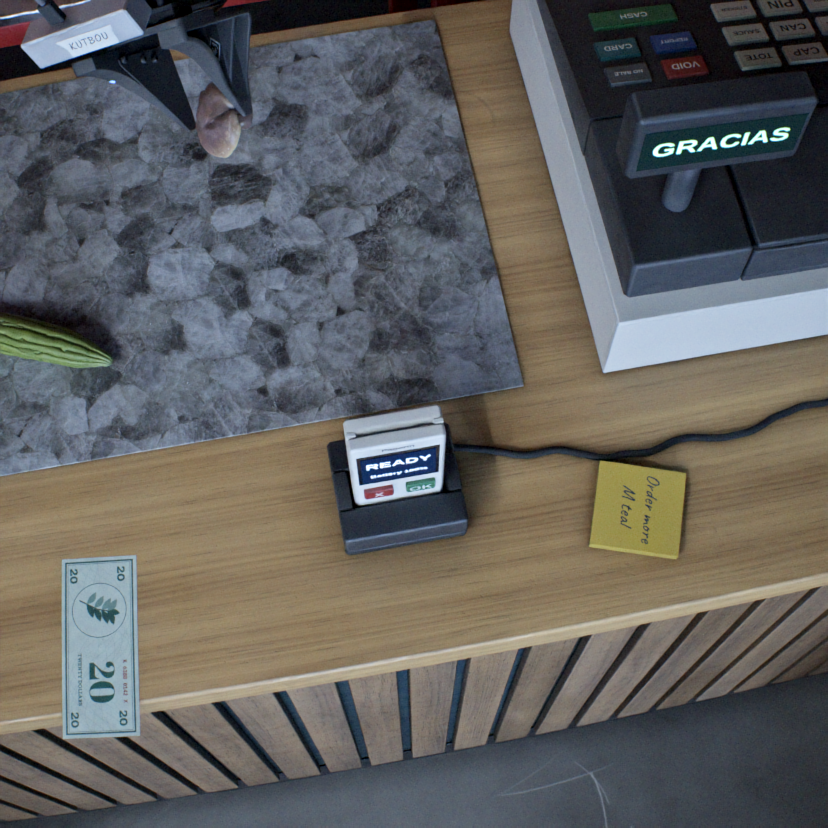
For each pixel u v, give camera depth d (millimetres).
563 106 1178
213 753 1536
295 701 1316
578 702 1676
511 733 1828
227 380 1186
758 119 948
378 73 1315
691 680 1699
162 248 1239
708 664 1603
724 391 1185
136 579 1119
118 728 1069
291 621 1106
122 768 1535
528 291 1224
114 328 1207
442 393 1181
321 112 1297
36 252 1238
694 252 1054
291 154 1278
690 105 934
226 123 978
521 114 1299
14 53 2485
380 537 1089
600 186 1112
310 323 1208
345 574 1121
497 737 1842
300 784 1960
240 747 1527
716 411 1177
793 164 1085
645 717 1997
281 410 1175
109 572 1121
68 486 1151
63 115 1299
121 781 1633
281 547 1130
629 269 1065
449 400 1182
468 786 1959
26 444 1163
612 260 1117
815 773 1959
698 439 1162
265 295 1219
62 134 1290
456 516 1093
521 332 1208
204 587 1117
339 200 1258
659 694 1759
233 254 1236
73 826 1932
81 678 1085
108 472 1156
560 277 1229
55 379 1187
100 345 1200
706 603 1118
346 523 1091
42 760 1403
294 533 1135
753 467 1157
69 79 1320
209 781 1753
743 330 1156
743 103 935
